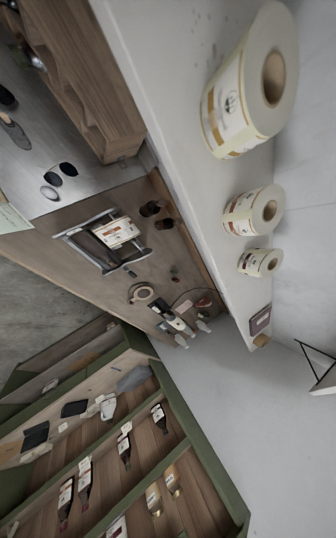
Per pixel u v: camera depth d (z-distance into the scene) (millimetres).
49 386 1167
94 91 306
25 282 1167
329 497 521
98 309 1612
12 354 1371
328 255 336
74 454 923
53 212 457
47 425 870
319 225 302
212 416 826
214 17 143
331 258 337
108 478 773
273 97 159
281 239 387
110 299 703
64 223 483
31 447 794
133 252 652
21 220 429
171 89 152
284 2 160
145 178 542
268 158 260
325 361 759
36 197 424
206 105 162
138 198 562
